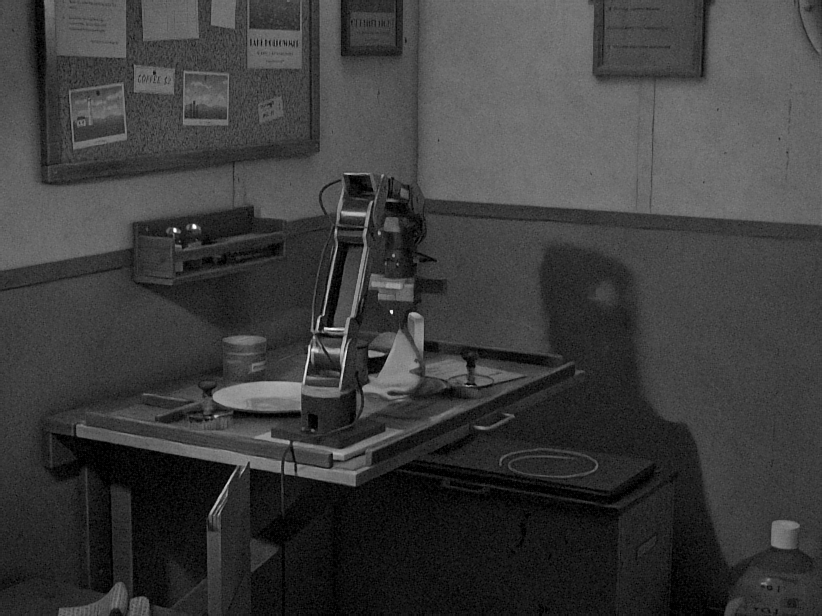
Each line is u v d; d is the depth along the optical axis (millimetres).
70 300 2794
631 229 3585
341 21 3481
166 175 2998
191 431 2588
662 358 3593
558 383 3086
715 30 3416
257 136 3226
